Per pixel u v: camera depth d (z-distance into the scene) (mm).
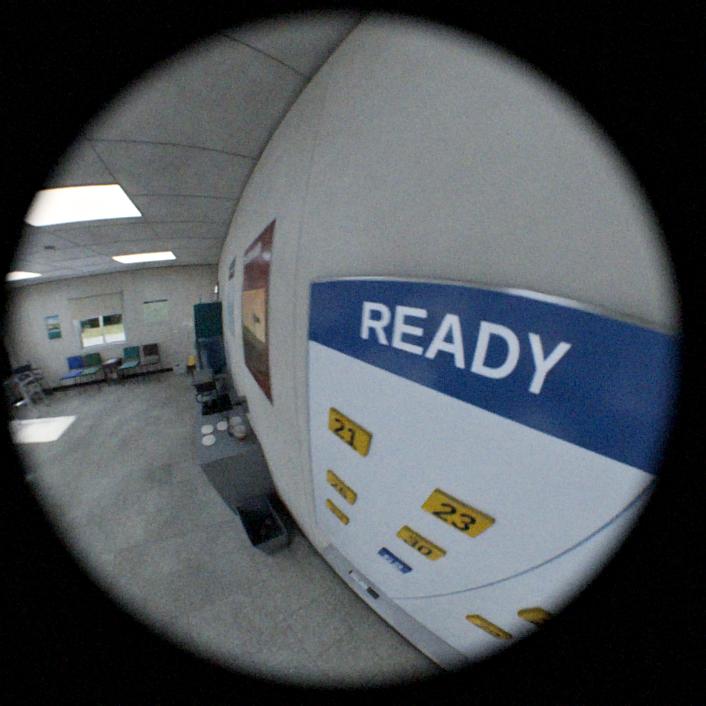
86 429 787
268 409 594
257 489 1014
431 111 68
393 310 155
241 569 519
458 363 116
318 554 771
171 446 1402
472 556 81
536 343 69
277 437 582
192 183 633
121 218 569
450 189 97
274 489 1129
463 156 75
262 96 211
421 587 125
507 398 86
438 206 111
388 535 186
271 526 948
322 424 277
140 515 503
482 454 99
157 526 517
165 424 1696
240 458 887
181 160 398
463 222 100
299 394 360
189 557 439
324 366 248
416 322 140
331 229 222
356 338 195
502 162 55
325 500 340
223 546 642
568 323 50
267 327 458
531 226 61
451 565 97
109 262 1215
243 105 229
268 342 472
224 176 685
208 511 885
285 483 719
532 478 62
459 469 113
